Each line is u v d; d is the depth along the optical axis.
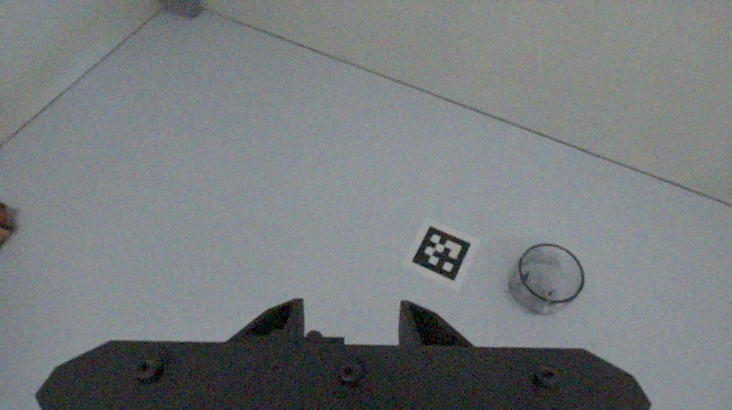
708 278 0.599
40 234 0.666
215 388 0.083
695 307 0.580
